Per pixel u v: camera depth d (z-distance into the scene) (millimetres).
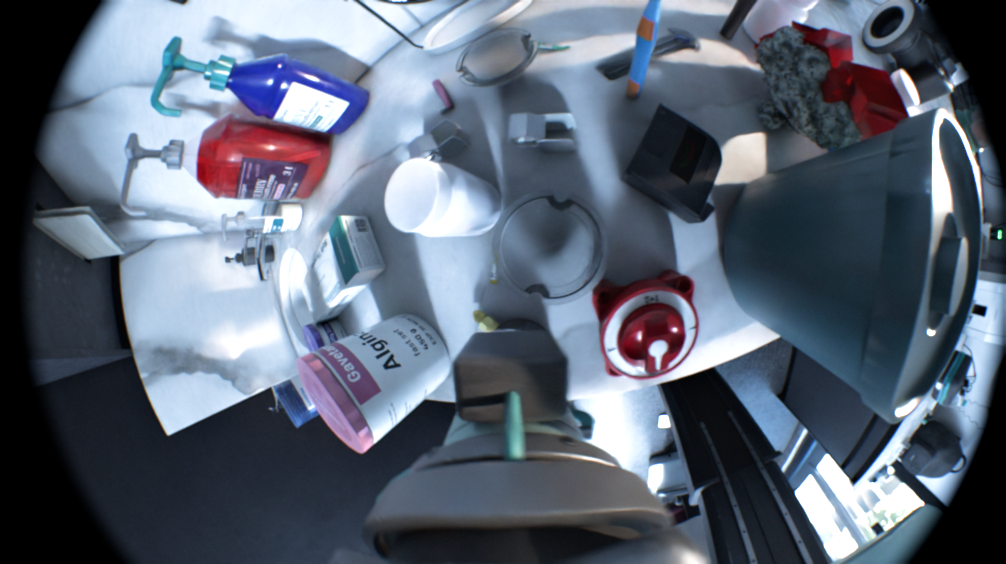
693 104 125
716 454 242
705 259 150
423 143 181
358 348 164
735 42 74
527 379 53
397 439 803
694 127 110
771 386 734
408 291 256
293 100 139
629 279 177
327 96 175
